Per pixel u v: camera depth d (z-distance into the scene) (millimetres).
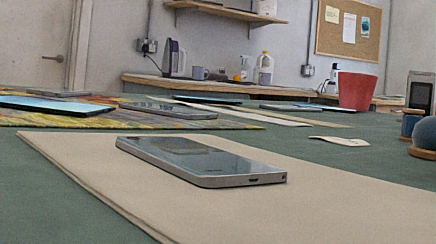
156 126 544
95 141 393
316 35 4531
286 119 837
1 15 2760
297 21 4369
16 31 2829
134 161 334
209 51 3723
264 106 1057
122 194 240
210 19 3718
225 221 216
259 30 4062
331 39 4684
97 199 237
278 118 842
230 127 611
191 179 286
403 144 601
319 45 4566
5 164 280
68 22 3061
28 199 218
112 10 3169
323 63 4634
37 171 276
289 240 197
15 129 415
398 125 904
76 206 220
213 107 933
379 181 343
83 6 3013
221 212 231
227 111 869
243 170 302
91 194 245
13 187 234
